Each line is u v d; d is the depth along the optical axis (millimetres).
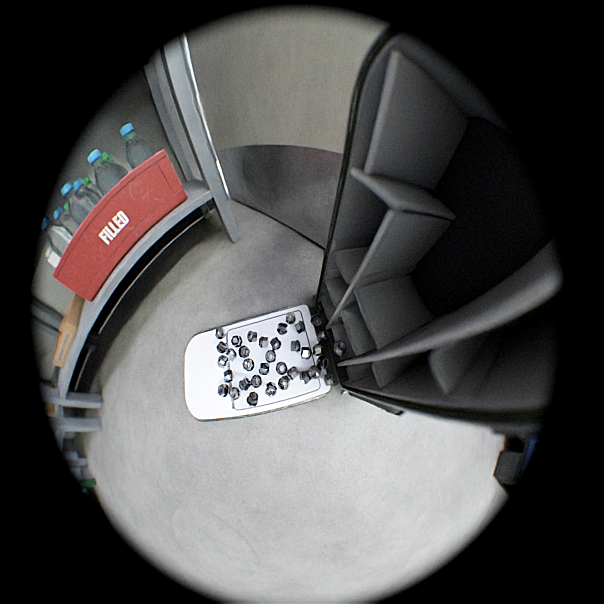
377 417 208
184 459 162
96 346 237
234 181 438
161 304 319
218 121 230
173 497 110
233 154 321
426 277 119
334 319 221
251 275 350
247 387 211
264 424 211
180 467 151
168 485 122
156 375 233
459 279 79
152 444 159
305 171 238
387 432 193
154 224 205
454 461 124
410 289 135
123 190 103
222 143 304
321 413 219
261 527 114
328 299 265
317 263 364
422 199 63
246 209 510
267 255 379
